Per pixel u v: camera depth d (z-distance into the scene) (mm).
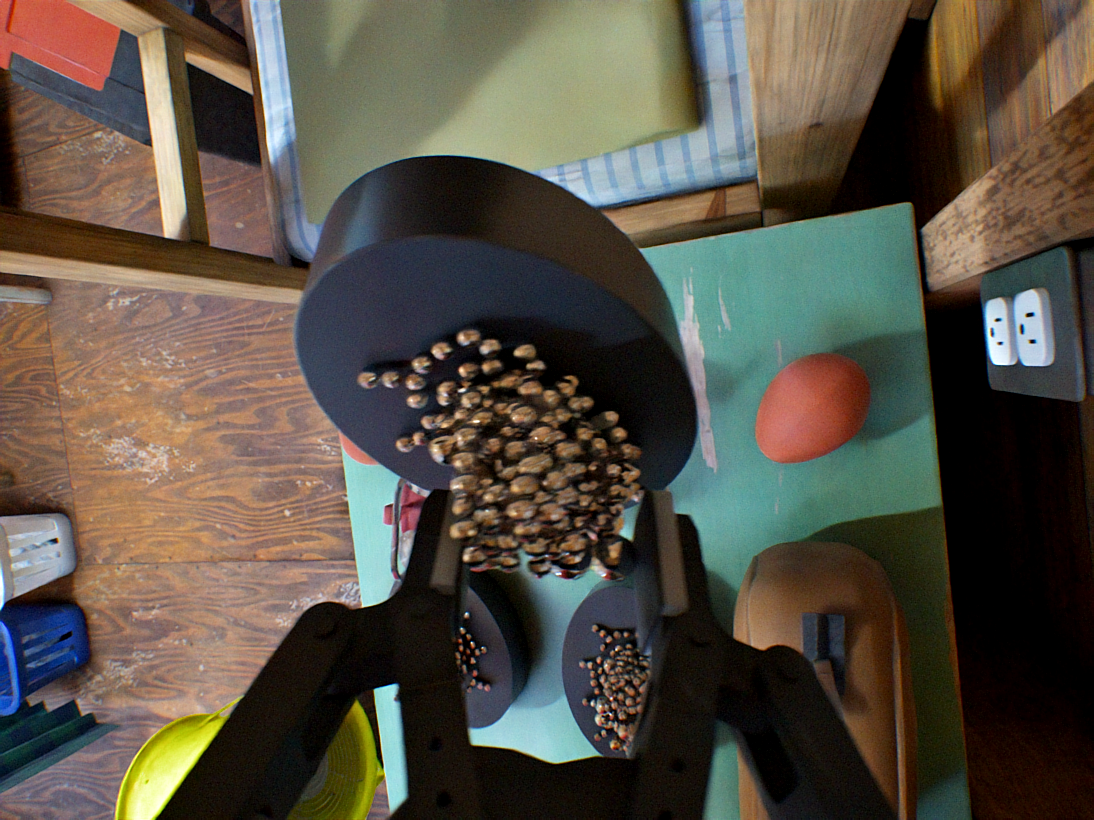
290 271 994
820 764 121
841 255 424
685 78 785
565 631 508
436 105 898
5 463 2023
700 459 464
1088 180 200
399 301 154
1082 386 232
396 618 135
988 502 849
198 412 1743
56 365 1914
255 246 1640
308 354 166
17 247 630
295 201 986
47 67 1139
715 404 458
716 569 466
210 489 1749
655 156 807
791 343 438
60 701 2019
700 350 458
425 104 903
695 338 459
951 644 419
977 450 874
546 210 159
